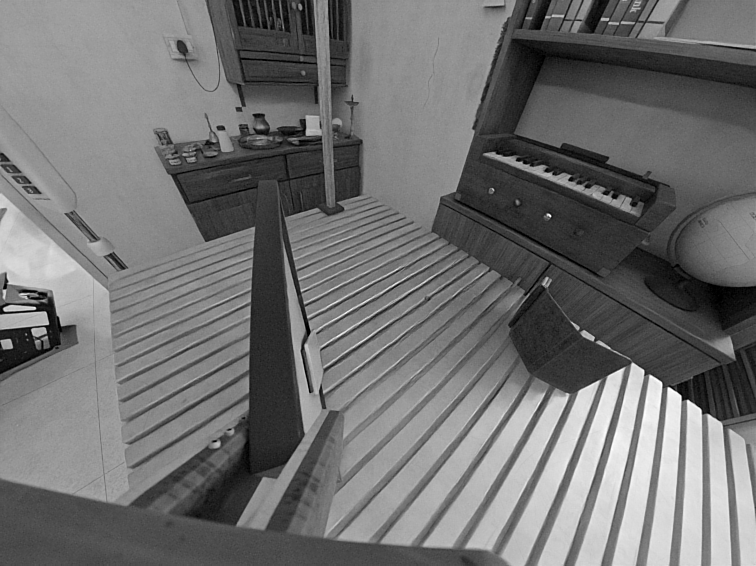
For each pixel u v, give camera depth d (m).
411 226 0.655
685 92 0.501
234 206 1.152
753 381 0.442
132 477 0.231
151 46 0.877
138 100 0.949
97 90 0.851
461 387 0.345
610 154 0.661
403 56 1.000
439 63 0.906
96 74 0.824
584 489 0.263
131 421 0.267
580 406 0.337
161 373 0.312
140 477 0.232
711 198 0.545
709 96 0.477
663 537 0.232
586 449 0.295
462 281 0.513
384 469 0.265
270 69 1.000
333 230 0.604
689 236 0.453
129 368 0.311
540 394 0.346
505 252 0.709
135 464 0.242
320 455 0.055
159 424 0.274
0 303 0.793
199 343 0.358
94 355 1.041
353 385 0.333
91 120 0.888
